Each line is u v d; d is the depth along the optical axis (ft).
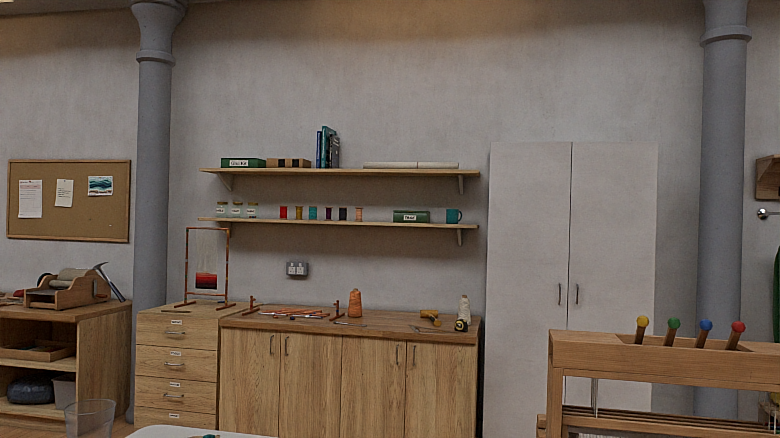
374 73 12.249
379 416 9.969
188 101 13.177
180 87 13.221
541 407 10.059
